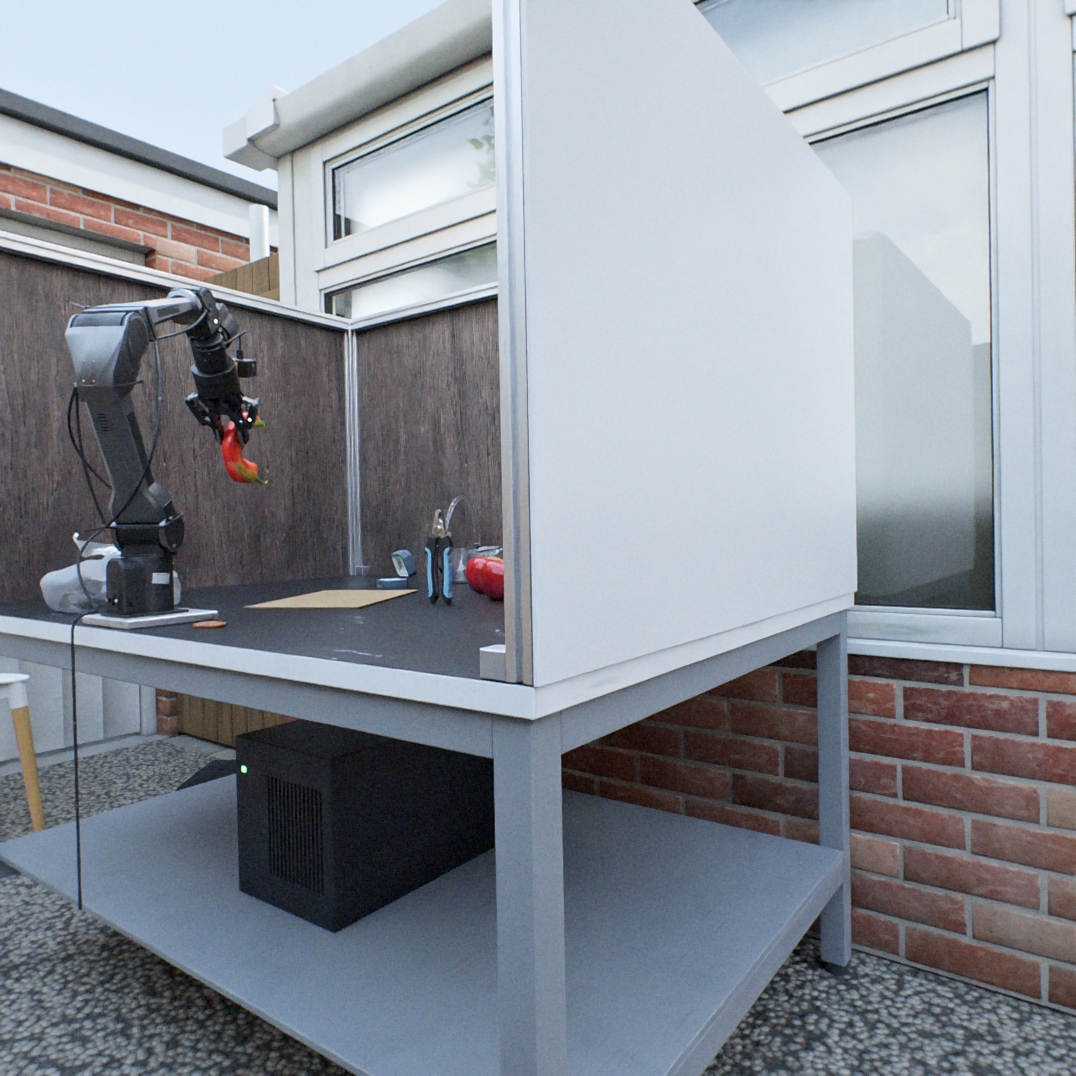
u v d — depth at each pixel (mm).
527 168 638
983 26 1363
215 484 1910
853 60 1496
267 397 2030
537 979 664
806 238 1219
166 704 3179
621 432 754
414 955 1096
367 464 2225
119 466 1094
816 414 1252
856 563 1440
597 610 716
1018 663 1327
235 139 2549
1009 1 1349
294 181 2580
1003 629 1377
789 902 1227
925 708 1426
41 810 2099
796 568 1167
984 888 1372
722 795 1669
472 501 1994
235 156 2587
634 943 1116
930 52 1415
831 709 1422
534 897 663
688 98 880
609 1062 870
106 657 1107
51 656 1214
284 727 1346
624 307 760
